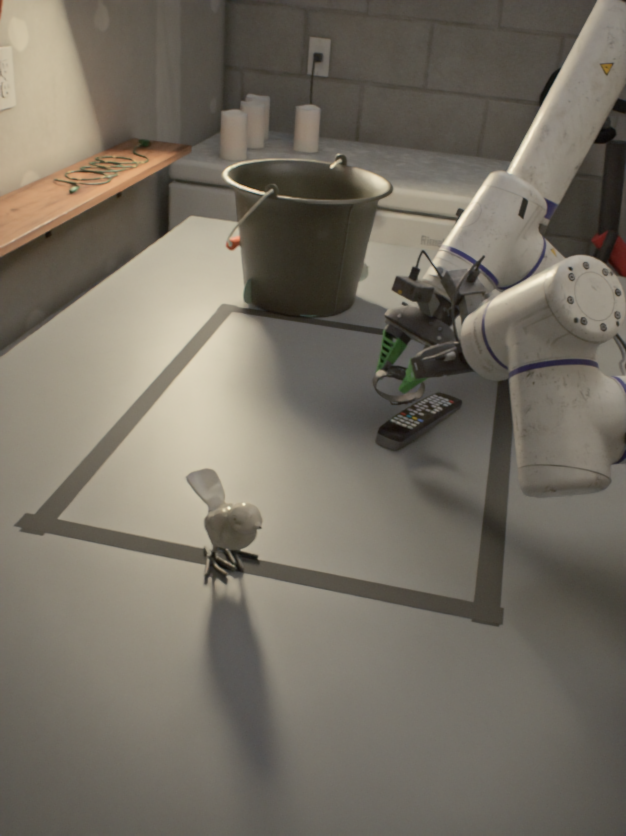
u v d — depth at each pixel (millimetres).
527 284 1040
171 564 1074
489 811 802
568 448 995
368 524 1178
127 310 1743
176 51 2677
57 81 2044
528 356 1026
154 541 1110
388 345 1396
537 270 1356
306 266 1716
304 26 2991
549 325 1001
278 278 1739
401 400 1385
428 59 2953
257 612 1011
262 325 1730
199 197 2646
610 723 905
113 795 787
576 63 1412
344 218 1681
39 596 1006
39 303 2137
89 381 1470
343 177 1878
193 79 2846
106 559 1072
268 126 2916
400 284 1285
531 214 1323
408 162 2807
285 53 3041
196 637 968
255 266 1758
